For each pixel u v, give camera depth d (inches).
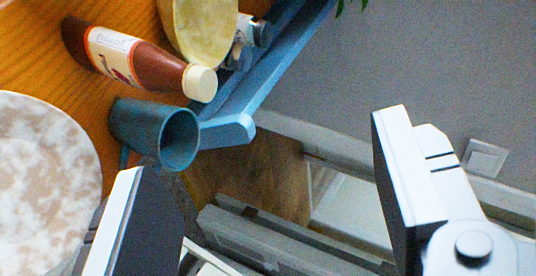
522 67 27.33
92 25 15.78
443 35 27.97
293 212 136.03
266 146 98.46
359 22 30.16
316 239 78.28
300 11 26.82
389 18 28.80
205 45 22.02
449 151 2.99
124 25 18.43
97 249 3.05
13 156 16.04
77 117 18.11
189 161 20.90
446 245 2.26
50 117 16.31
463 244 2.17
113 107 19.35
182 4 20.61
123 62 15.32
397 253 3.15
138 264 3.23
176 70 15.10
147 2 19.07
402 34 29.31
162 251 3.68
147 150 18.92
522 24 25.47
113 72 16.12
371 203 158.23
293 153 115.54
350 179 164.51
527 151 32.35
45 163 17.32
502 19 25.68
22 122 15.63
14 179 16.42
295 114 42.14
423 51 29.61
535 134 30.80
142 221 3.41
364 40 31.21
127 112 18.96
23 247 17.91
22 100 15.10
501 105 30.17
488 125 32.11
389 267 73.70
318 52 34.23
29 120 15.77
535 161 32.76
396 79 32.71
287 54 23.08
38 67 15.91
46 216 18.41
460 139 34.58
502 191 36.42
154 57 15.03
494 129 32.14
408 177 2.71
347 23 30.70
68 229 19.51
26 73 15.64
